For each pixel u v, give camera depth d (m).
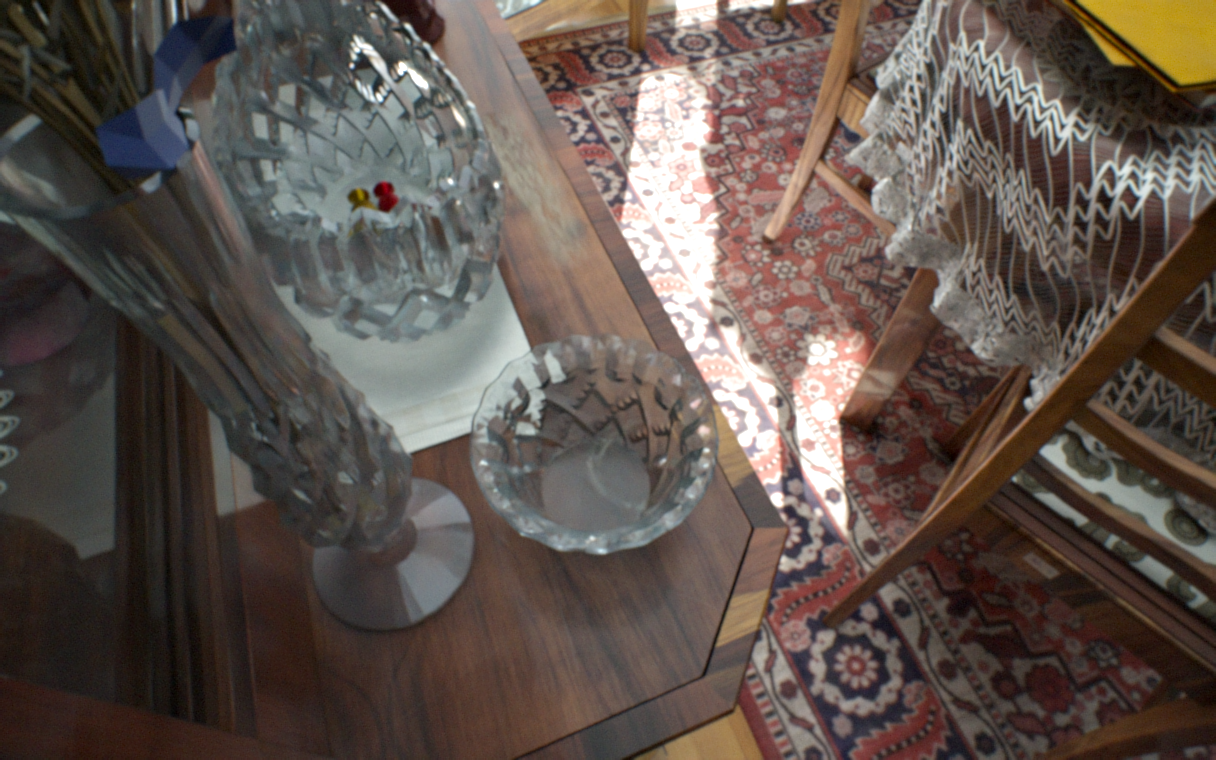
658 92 2.064
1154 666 0.781
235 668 0.237
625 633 0.333
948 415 1.456
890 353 1.221
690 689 0.320
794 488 1.355
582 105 2.020
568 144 0.535
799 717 1.128
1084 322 0.771
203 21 0.136
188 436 0.293
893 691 1.153
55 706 0.110
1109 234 0.695
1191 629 0.743
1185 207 0.652
